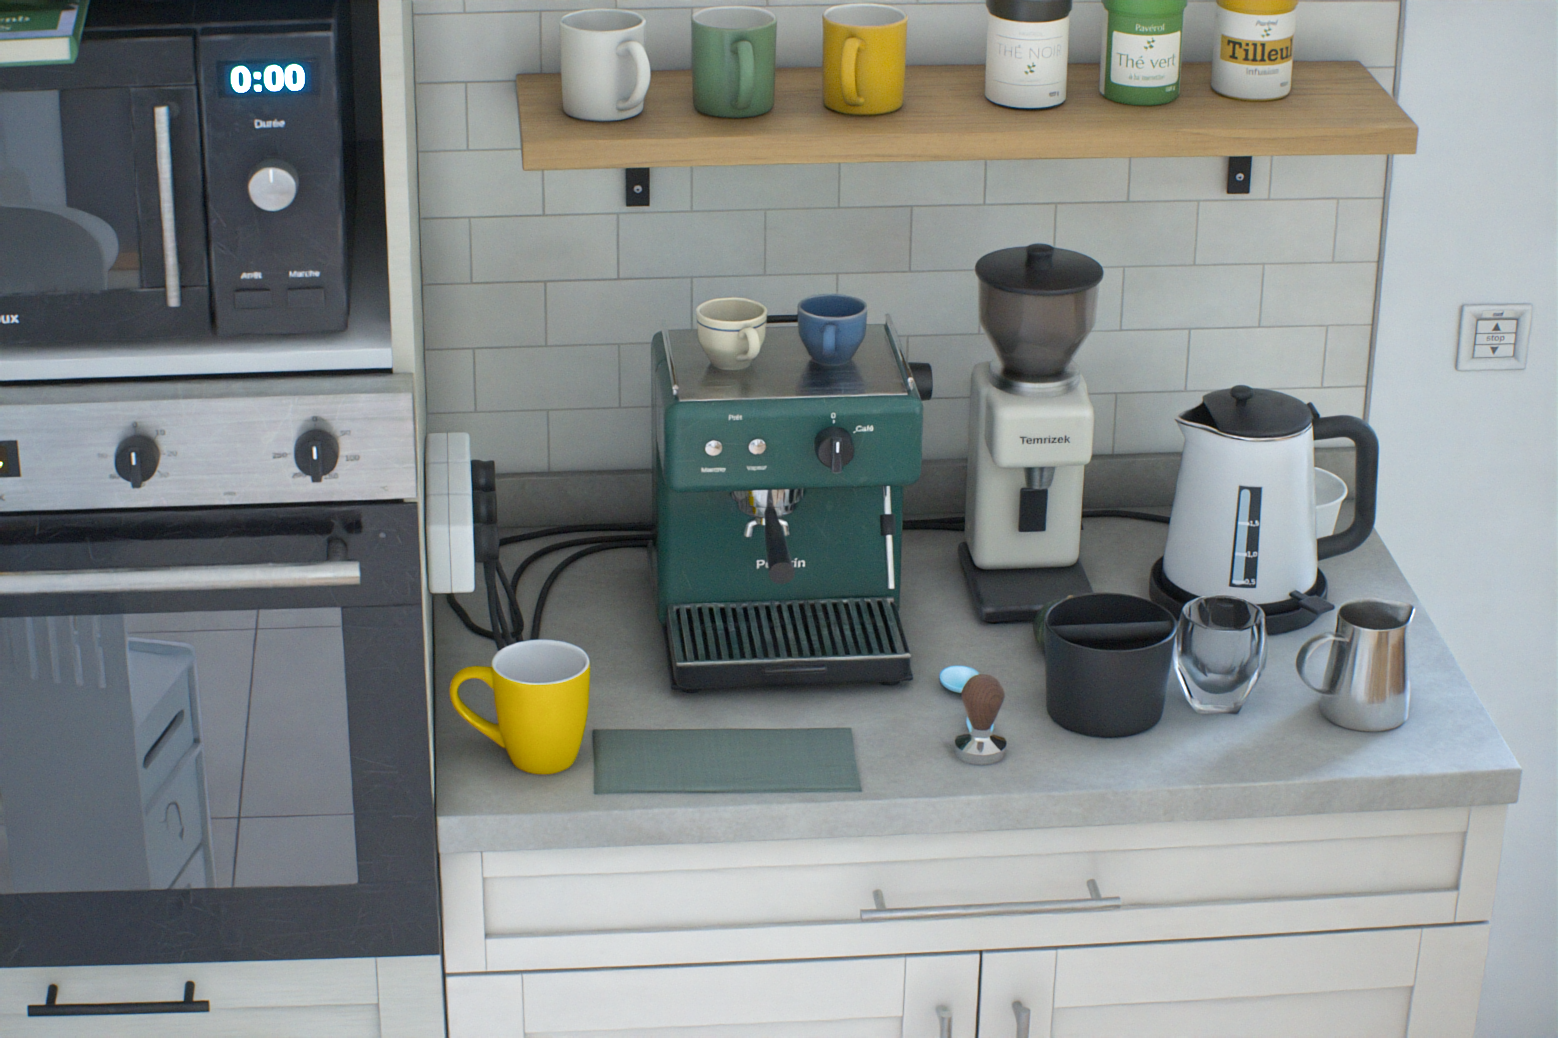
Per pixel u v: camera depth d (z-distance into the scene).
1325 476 3.420
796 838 2.910
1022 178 3.305
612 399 3.372
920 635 3.197
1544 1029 3.884
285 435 2.678
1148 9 3.071
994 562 3.274
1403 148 3.087
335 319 2.688
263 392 2.669
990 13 3.084
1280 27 3.109
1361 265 3.386
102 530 2.701
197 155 2.611
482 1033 2.998
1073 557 3.282
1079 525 3.270
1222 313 3.395
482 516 3.002
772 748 2.981
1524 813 3.734
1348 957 3.058
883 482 3.005
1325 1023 3.101
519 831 2.879
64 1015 2.895
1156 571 3.288
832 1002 3.021
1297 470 3.161
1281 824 2.981
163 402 2.654
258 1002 2.959
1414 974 3.076
